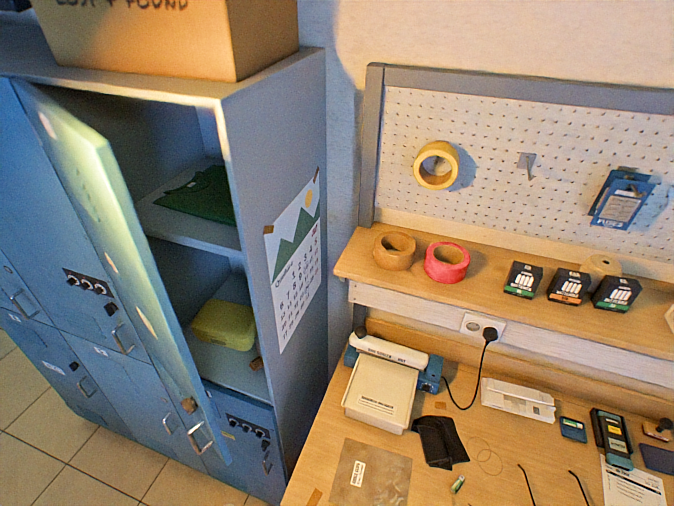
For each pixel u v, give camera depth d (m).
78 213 0.776
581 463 1.013
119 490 1.703
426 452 1.026
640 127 0.701
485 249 0.963
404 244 0.935
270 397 1.015
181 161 1.049
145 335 0.906
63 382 1.609
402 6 0.755
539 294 0.834
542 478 0.983
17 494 1.685
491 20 0.717
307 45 0.866
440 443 1.029
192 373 0.667
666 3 0.620
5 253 1.035
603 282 0.779
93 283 0.948
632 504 0.936
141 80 0.603
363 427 1.089
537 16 0.689
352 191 1.058
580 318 0.778
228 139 0.561
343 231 1.155
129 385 1.320
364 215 1.018
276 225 0.788
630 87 0.665
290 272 0.926
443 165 0.881
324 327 1.387
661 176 0.736
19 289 1.156
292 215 0.860
